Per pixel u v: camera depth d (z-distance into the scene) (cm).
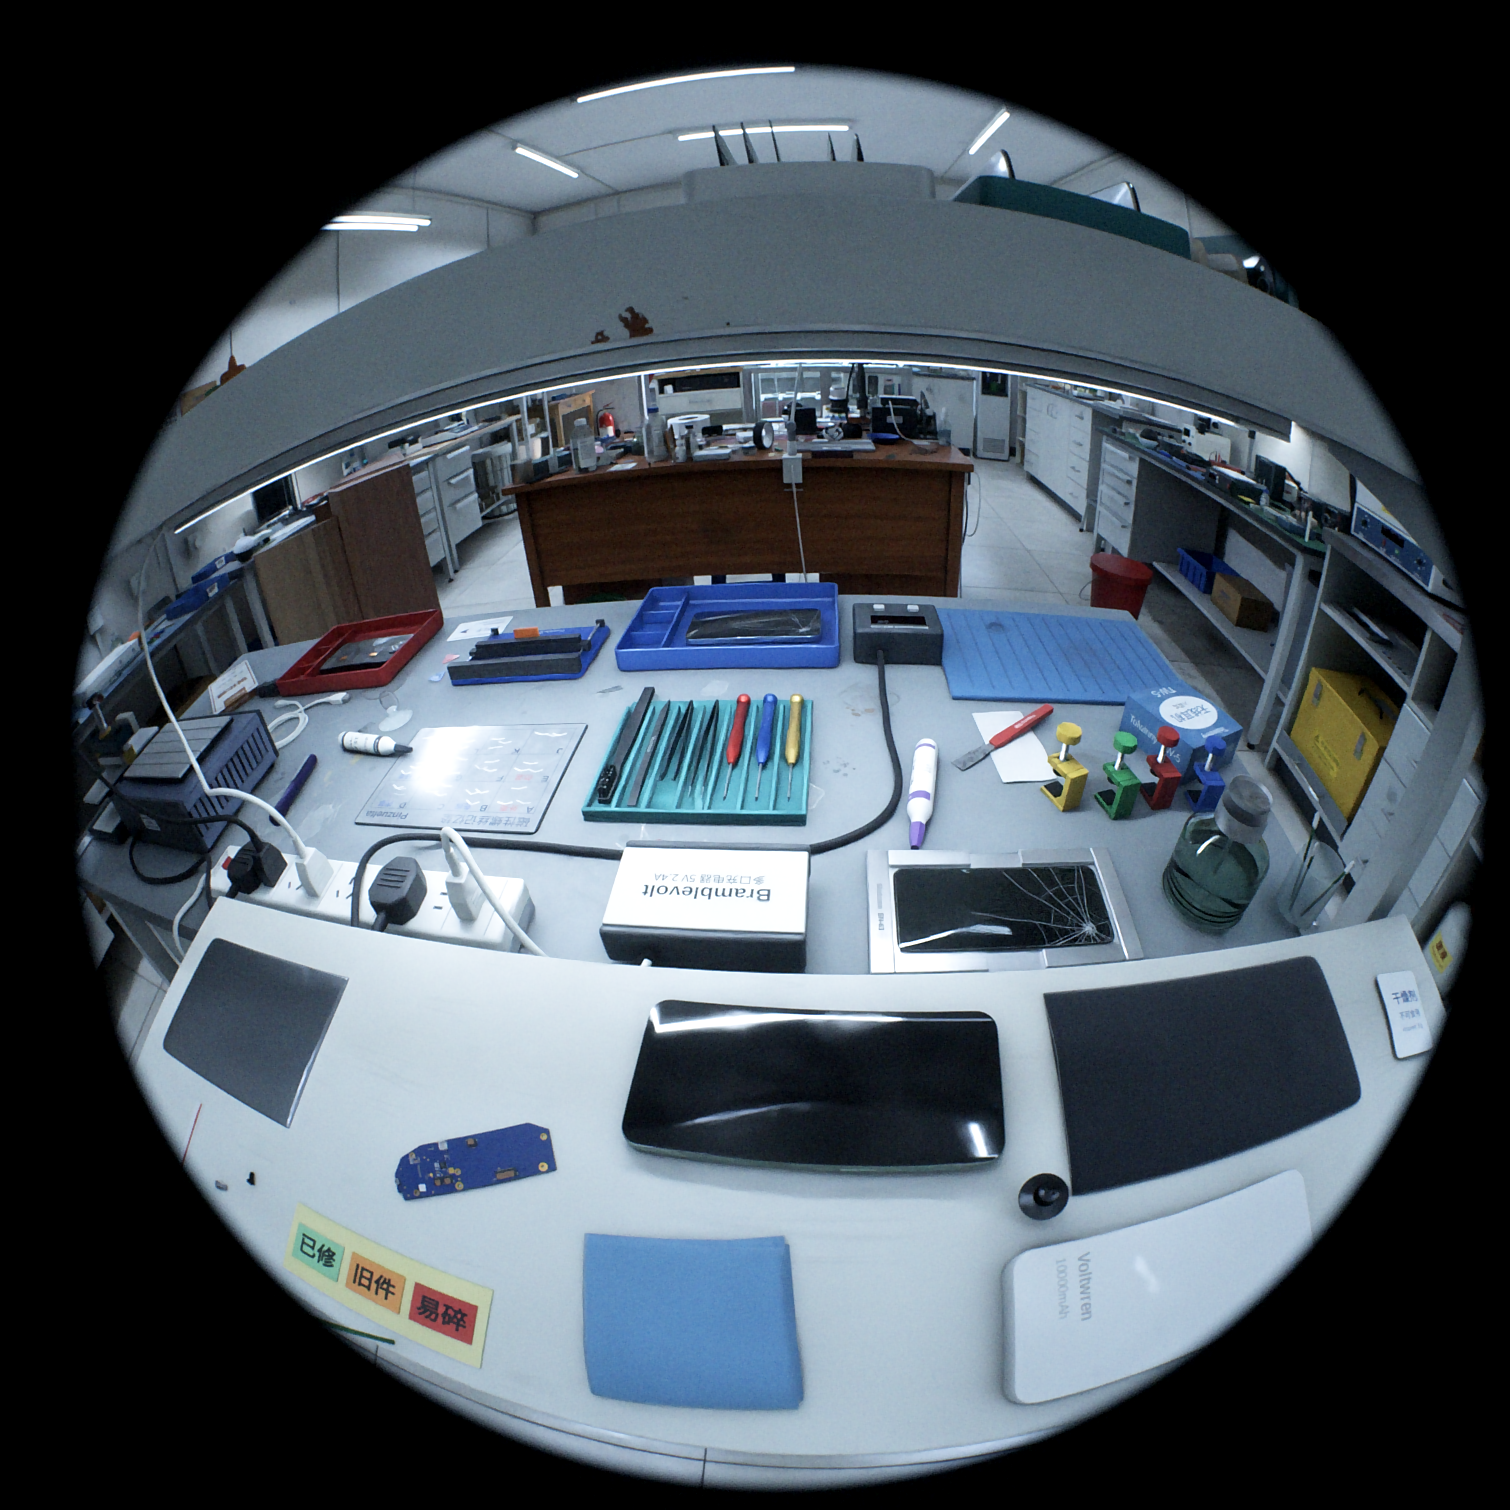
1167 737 44.6
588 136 234.6
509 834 48.6
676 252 14.5
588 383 531.4
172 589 167.9
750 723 58.1
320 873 39.3
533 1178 20.7
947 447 184.2
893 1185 20.6
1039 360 27.6
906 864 43.1
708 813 48.1
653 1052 24.9
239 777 52.4
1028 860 42.5
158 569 155.9
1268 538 216.5
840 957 38.9
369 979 28.0
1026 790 50.0
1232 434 225.1
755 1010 26.4
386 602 151.3
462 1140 21.6
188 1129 18.0
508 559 350.7
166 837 45.5
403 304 14.7
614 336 16.3
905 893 41.3
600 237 14.0
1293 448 178.1
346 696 68.2
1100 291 13.8
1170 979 26.1
